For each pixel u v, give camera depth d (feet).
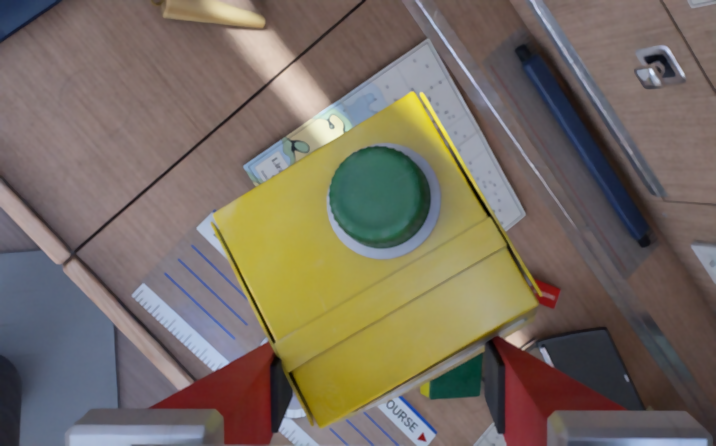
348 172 0.701
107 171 2.265
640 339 3.025
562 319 2.887
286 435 2.507
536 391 0.589
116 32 2.252
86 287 2.200
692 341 3.126
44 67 2.187
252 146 2.419
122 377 5.010
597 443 0.458
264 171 2.418
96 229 2.264
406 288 0.715
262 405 0.670
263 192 0.759
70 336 4.839
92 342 4.890
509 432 0.680
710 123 2.386
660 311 3.057
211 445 0.444
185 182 2.350
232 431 0.545
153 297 2.326
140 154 2.297
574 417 0.479
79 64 2.220
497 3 2.707
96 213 2.261
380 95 2.545
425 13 2.604
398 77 2.566
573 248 2.886
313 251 0.741
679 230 2.930
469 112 2.667
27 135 2.181
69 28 2.205
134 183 2.295
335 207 0.698
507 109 2.744
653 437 0.457
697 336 3.135
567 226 2.868
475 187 0.722
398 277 0.719
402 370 0.708
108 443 0.470
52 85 2.197
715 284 3.004
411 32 2.594
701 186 2.637
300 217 0.748
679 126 2.505
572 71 2.728
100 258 2.273
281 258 0.746
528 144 2.785
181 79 2.327
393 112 0.744
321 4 2.474
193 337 2.377
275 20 2.422
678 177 2.698
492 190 2.722
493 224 0.708
